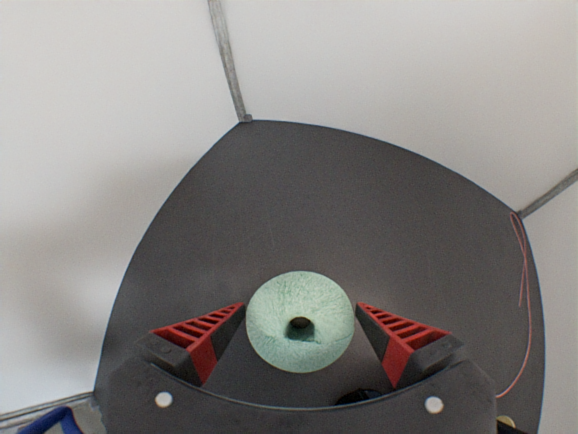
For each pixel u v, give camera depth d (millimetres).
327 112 304
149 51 89
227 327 80
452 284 132
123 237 168
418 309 128
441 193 216
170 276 173
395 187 229
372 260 172
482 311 89
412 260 164
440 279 141
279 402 85
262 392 93
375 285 156
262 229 206
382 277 159
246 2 109
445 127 191
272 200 230
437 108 174
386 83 194
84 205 89
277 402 85
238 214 222
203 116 273
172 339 51
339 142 299
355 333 129
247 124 374
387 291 149
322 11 115
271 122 366
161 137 201
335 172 252
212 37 168
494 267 116
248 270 178
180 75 170
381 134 291
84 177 83
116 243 154
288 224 208
